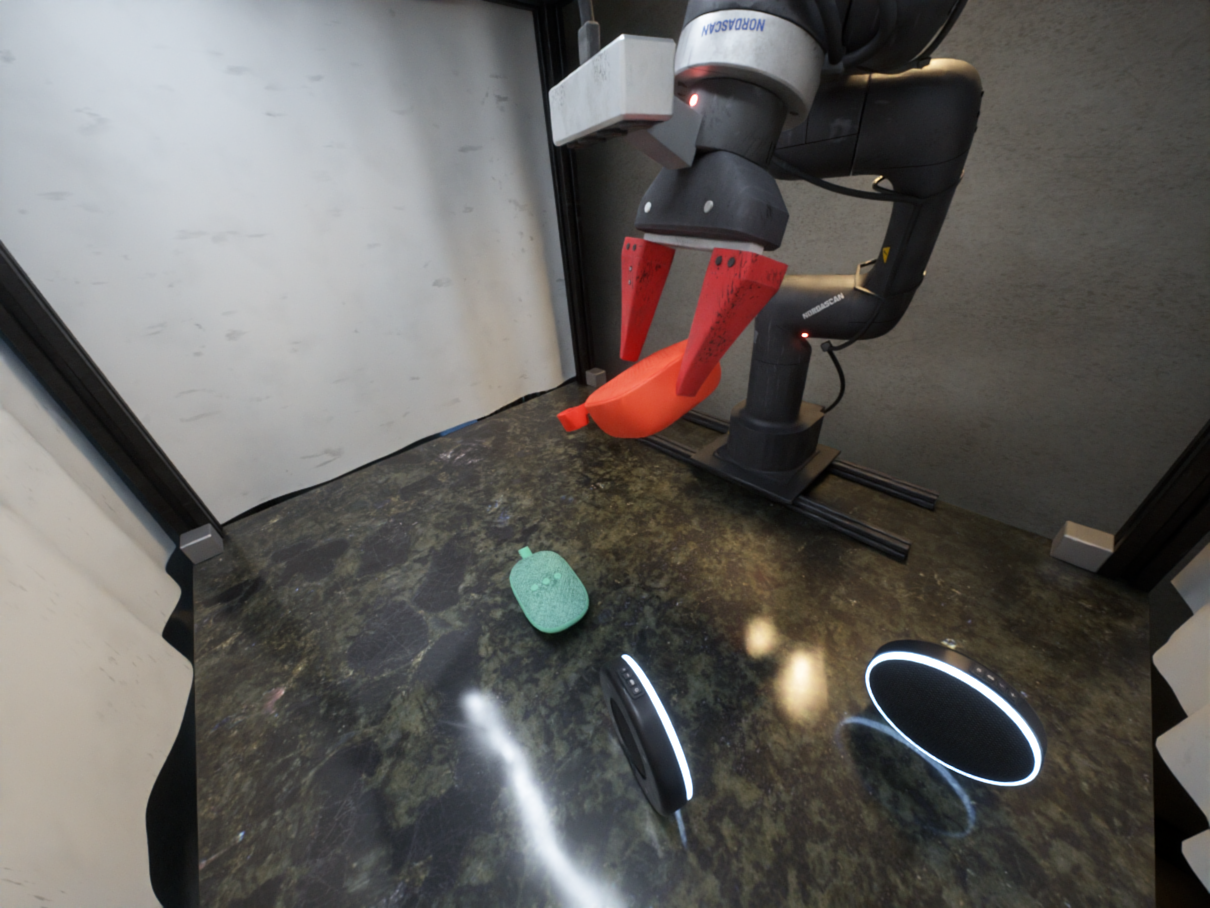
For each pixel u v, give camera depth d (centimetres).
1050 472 69.0
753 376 59.6
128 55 46.2
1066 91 52.1
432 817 32.4
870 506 58.9
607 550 55.6
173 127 50.2
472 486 70.9
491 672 42.2
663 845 29.9
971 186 61.8
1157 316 54.3
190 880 45.5
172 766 53.0
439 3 64.1
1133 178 51.2
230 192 55.5
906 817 30.1
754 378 59.5
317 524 65.2
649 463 72.7
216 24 49.8
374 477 75.8
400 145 66.3
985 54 55.5
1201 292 51.1
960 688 28.5
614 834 30.7
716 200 20.3
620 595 49.1
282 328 64.3
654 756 26.7
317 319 67.1
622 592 49.5
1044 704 35.7
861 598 46.2
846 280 49.2
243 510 69.6
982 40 55.2
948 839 29.0
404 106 64.9
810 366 91.1
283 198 59.3
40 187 45.6
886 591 46.7
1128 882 26.5
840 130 35.7
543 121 81.6
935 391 76.1
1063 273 58.8
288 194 59.6
